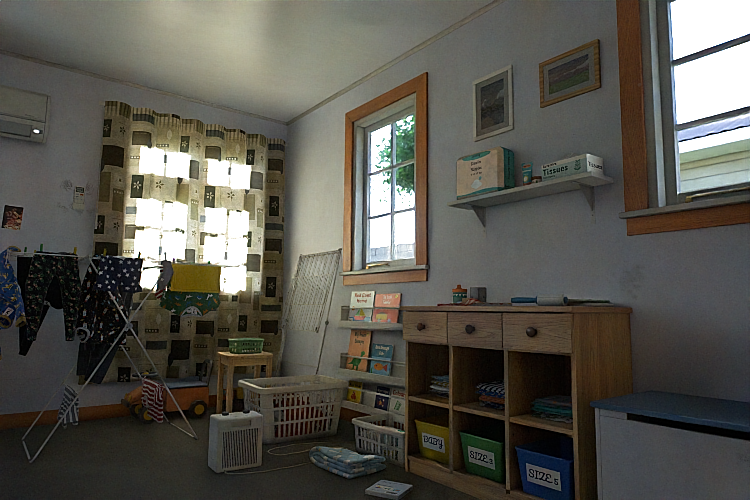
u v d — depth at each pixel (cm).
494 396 218.3
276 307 431.2
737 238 180.1
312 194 415.8
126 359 358.7
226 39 317.3
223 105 420.6
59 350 341.1
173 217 386.4
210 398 398.0
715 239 185.5
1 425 318.5
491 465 208.5
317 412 310.2
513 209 257.1
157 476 233.5
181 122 395.3
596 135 224.9
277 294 432.1
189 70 359.3
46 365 336.1
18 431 314.4
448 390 239.1
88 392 349.4
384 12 286.6
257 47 326.6
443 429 230.9
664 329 196.9
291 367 422.2
